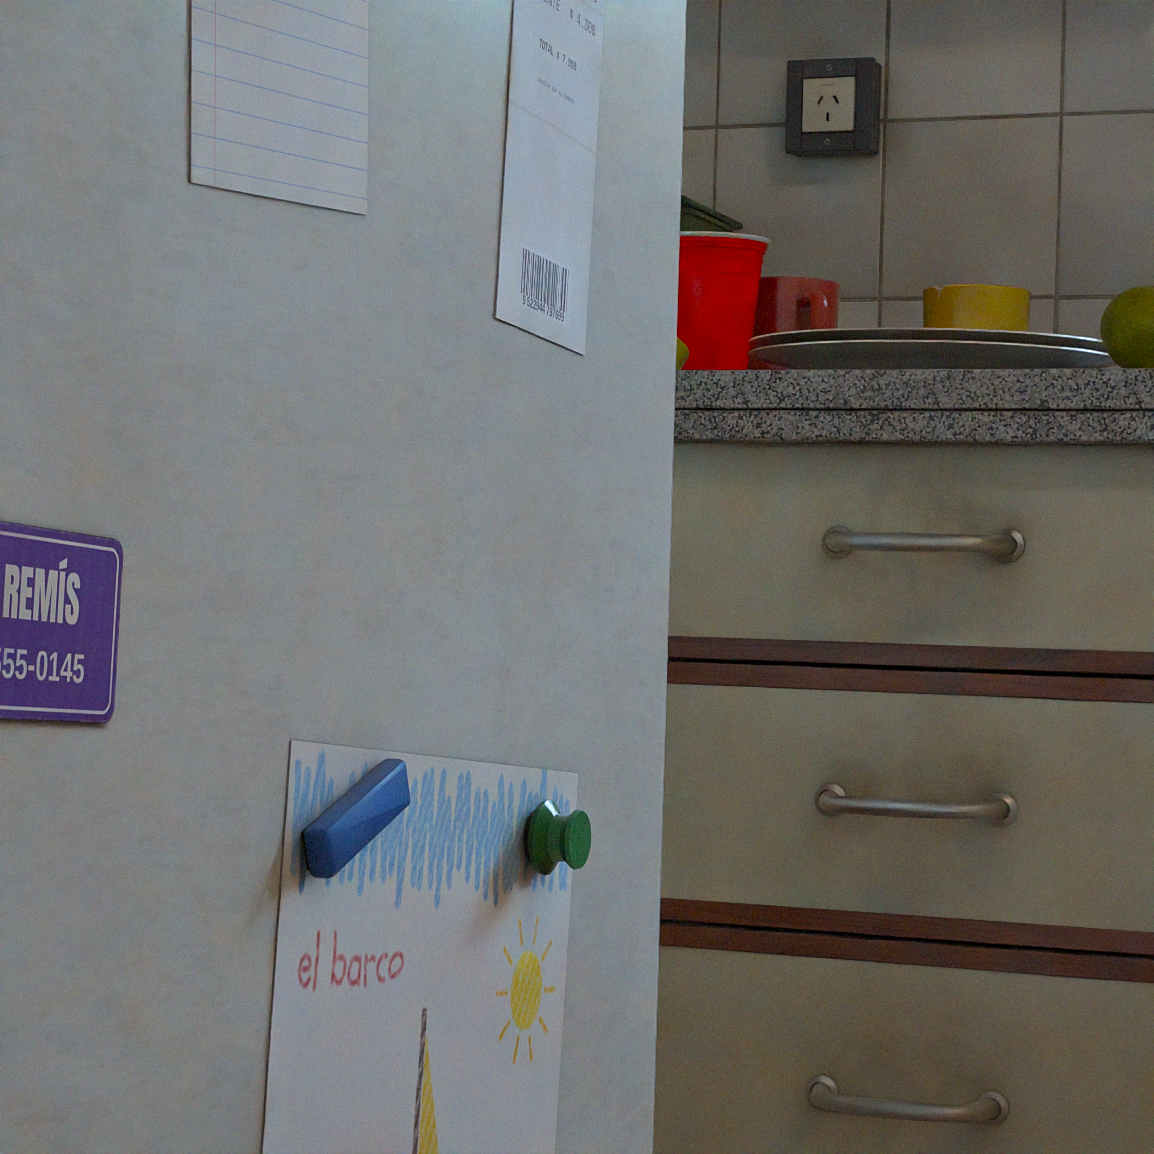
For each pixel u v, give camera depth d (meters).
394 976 0.855
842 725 1.829
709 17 2.484
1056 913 1.776
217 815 0.756
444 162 0.875
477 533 0.904
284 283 0.782
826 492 1.836
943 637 1.805
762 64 2.465
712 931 1.859
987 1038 1.791
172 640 0.732
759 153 2.465
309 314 0.796
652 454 1.045
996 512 1.794
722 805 1.859
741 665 1.854
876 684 1.820
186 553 0.737
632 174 1.020
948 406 1.784
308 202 0.793
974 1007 1.794
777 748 1.845
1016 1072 1.783
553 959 0.969
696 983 1.864
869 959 1.819
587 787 0.995
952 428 1.783
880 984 1.817
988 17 2.391
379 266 0.836
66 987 0.690
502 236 0.915
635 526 1.031
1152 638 1.756
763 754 1.849
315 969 0.808
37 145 0.669
